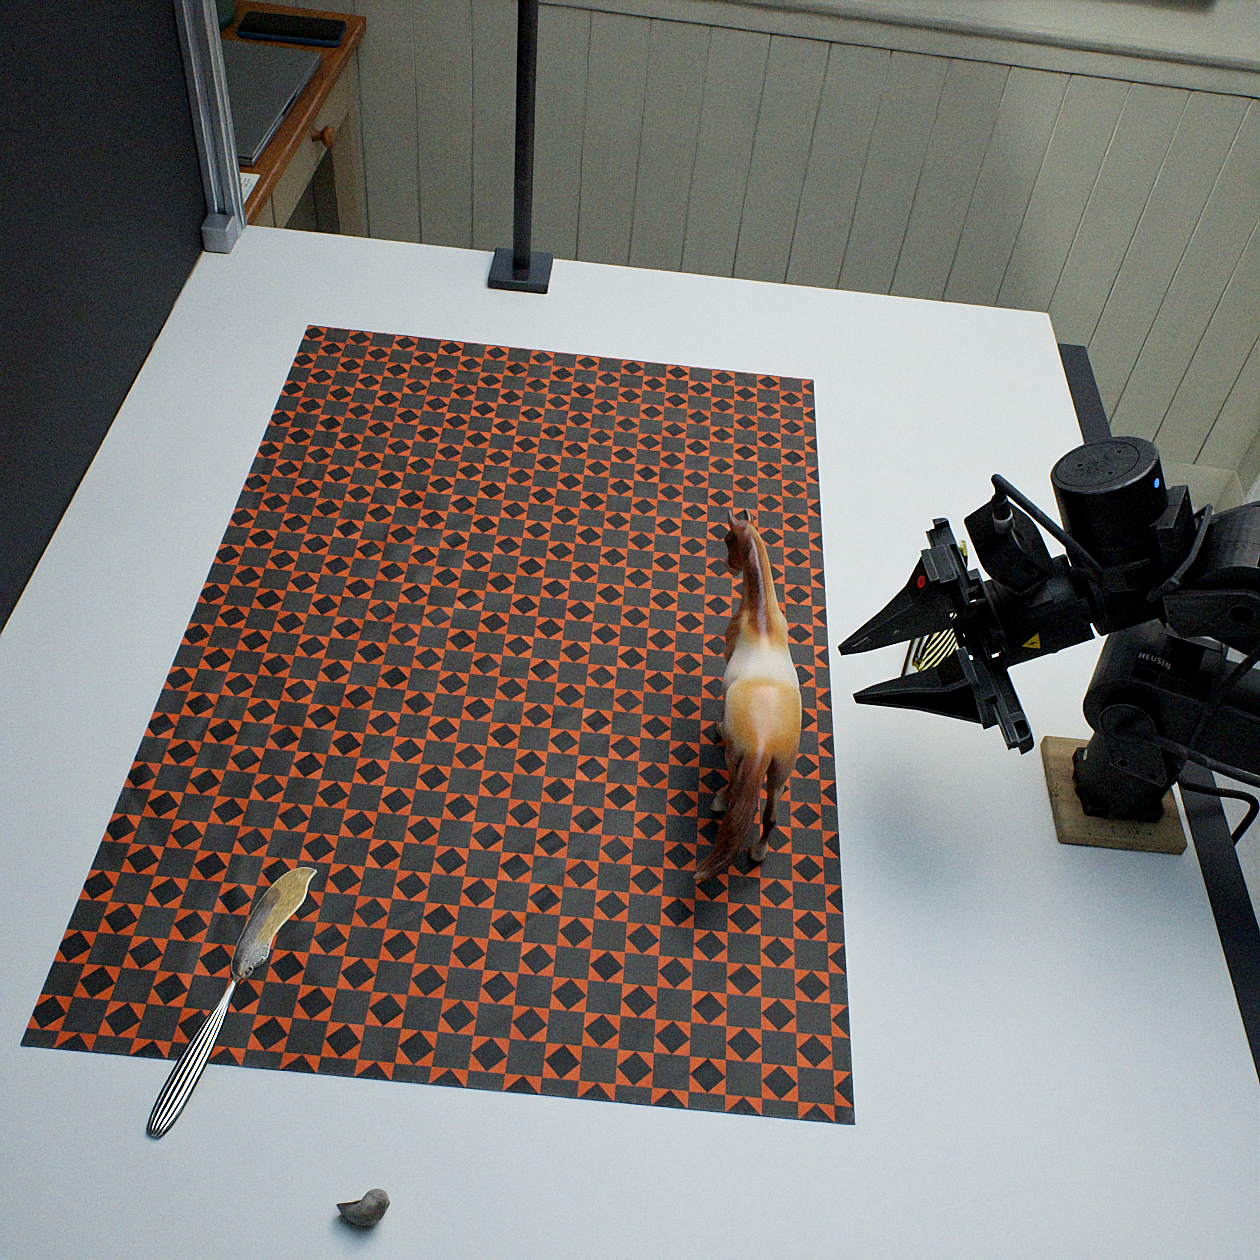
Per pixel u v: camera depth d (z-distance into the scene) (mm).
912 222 2247
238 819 873
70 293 1025
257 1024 778
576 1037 790
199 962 802
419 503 1097
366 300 1289
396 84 2163
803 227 2275
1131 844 914
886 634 868
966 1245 729
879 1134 767
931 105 2099
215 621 989
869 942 853
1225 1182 766
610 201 2276
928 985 835
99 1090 745
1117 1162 768
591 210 2292
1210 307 2307
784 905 865
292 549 1048
